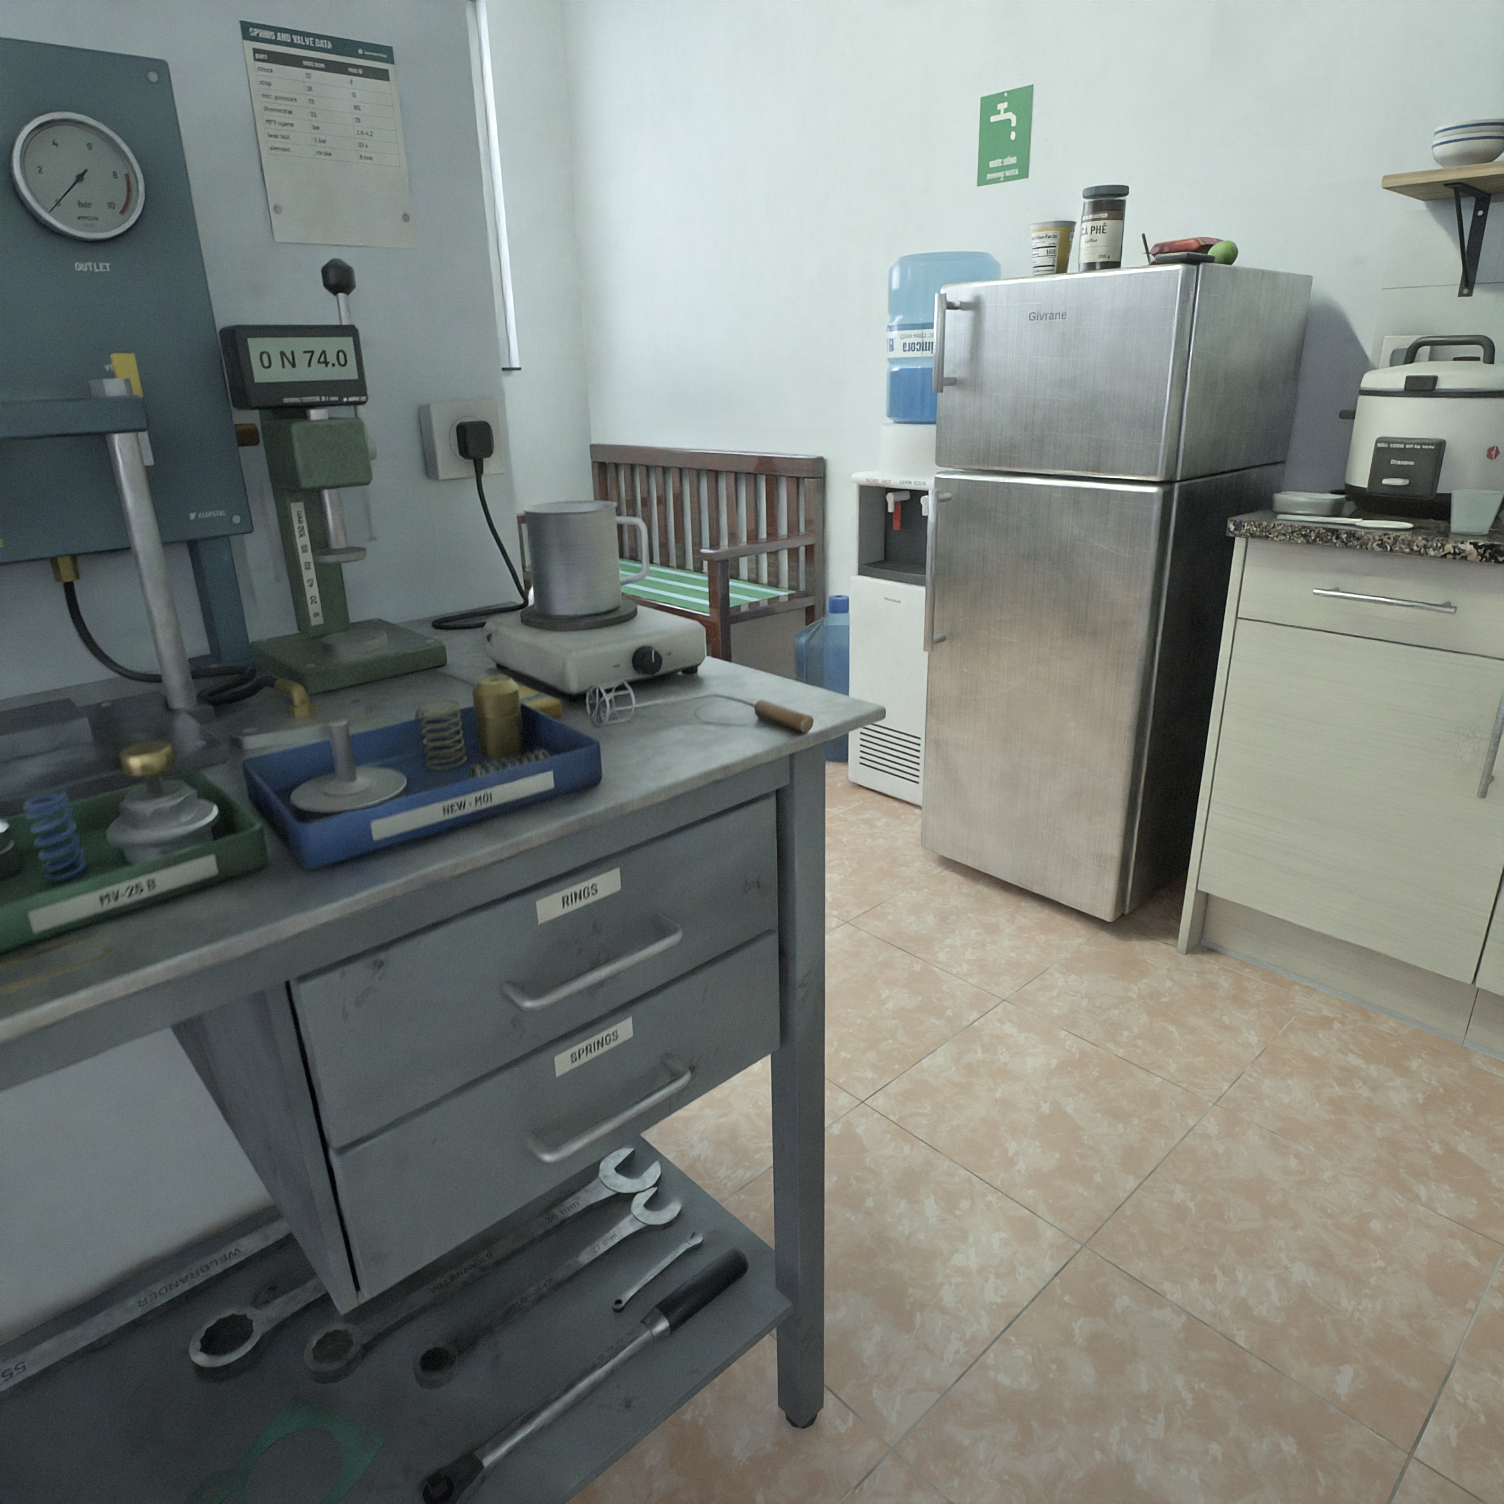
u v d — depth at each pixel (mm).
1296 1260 1308
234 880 565
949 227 2592
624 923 745
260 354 856
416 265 1079
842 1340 1222
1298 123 1957
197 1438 921
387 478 1115
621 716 819
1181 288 1626
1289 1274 1288
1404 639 1563
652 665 868
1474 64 1734
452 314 1119
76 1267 1089
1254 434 1939
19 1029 449
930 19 2479
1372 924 1708
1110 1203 1410
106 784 691
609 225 3599
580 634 884
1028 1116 1581
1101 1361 1184
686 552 3747
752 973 860
